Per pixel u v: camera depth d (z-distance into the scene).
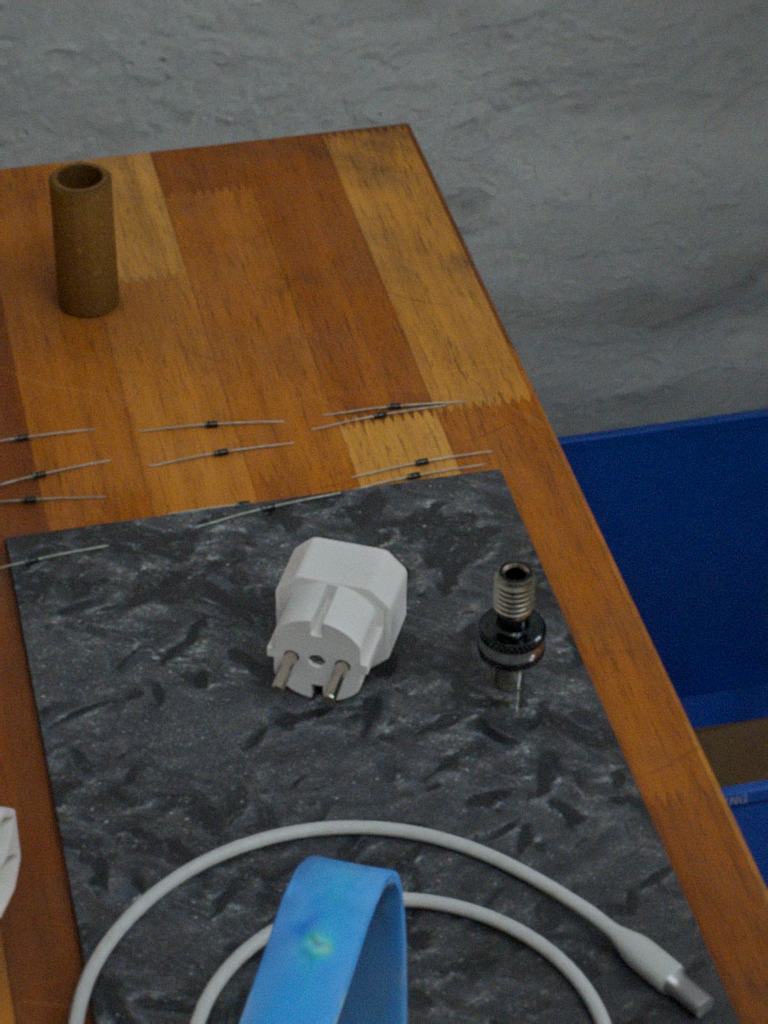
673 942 0.821
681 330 1.977
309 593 0.897
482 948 0.819
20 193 1.174
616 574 0.969
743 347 2.008
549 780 0.878
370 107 1.778
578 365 1.977
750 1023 0.800
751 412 1.943
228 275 1.123
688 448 1.945
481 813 0.865
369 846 0.853
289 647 0.895
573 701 0.909
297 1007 0.506
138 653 0.926
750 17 1.802
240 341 1.084
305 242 1.144
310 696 0.908
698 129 1.855
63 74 1.710
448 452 1.026
